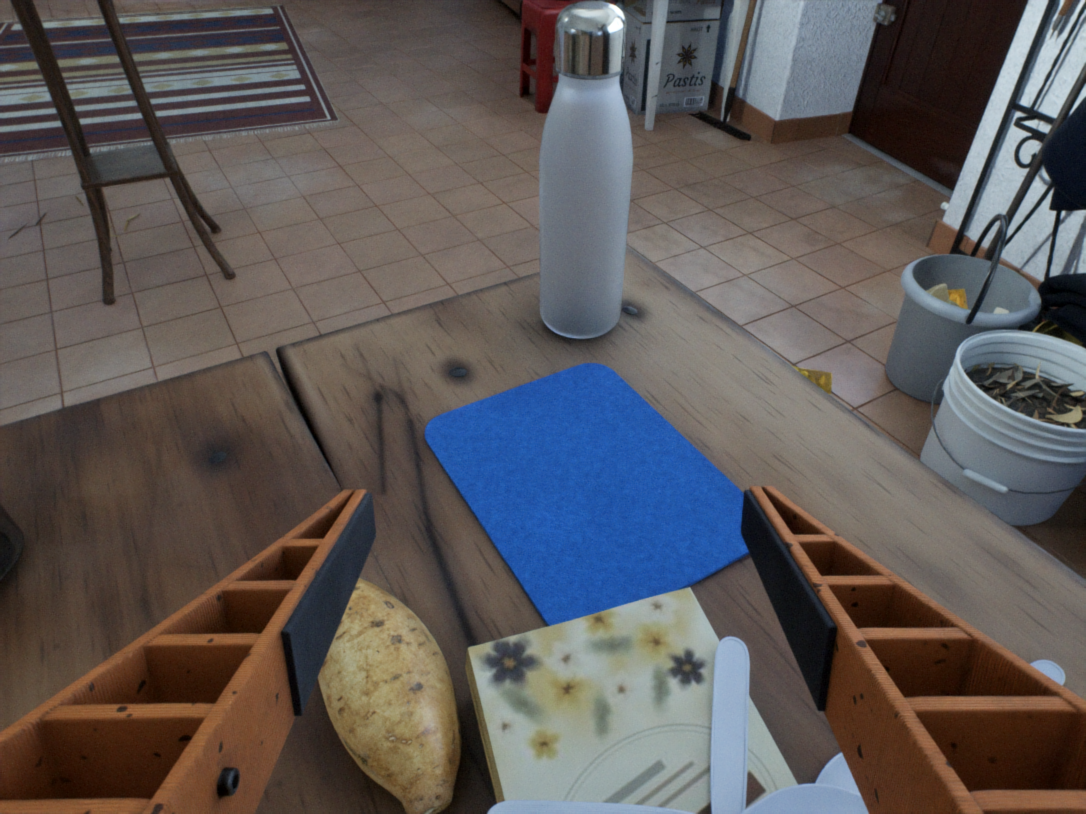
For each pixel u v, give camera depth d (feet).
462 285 6.913
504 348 1.813
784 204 8.372
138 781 0.251
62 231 7.630
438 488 1.444
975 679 0.282
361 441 1.545
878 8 9.055
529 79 11.228
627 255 2.182
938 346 5.297
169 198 8.277
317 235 7.646
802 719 1.095
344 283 6.913
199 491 1.429
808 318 6.549
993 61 7.846
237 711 0.251
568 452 1.514
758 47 9.718
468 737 1.065
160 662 0.283
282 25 14.278
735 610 1.239
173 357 5.981
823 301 6.775
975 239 7.067
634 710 0.970
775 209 8.273
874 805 0.258
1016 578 1.297
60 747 0.246
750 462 1.514
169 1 15.711
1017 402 4.596
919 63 8.769
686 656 1.029
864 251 7.526
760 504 0.399
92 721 0.242
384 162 9.167
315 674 0.321
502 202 8.323
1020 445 4.300
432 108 10.743
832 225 7.974
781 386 1.708
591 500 1.412
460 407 1.620
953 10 8.187
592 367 1.739
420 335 1.851
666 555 1.312
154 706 0.247
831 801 0.862
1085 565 4.476
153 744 0.246
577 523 1.367
